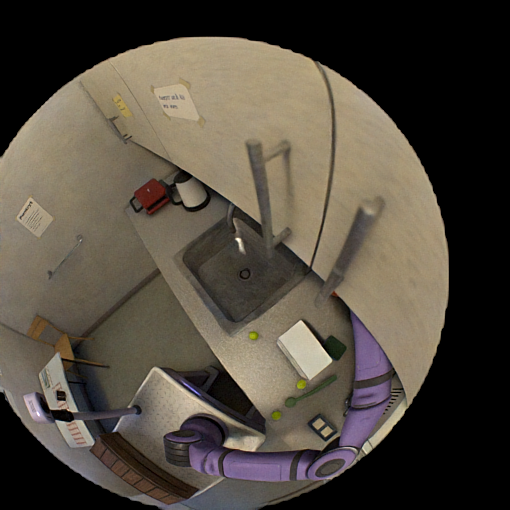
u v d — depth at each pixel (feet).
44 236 3.612
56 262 4.309
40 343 5.352
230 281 3.577
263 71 0.249
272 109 0.370
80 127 2.473
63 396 3.387
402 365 0.426
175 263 3.396
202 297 2.971
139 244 5.804
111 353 6.409
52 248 3.981
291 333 1.799
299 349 1.707
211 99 0.509
